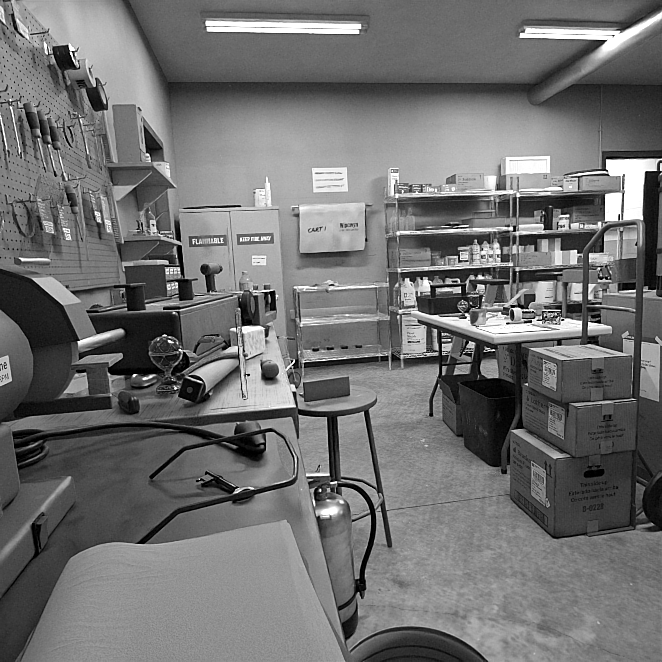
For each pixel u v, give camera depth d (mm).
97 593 293
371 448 1790
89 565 319
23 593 342
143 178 2521
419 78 4819
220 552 344
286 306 5036
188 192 4735
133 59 3180
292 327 5075
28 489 442
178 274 2188
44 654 247
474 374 3607
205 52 3989
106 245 2237
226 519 430
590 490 1840
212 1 3231
